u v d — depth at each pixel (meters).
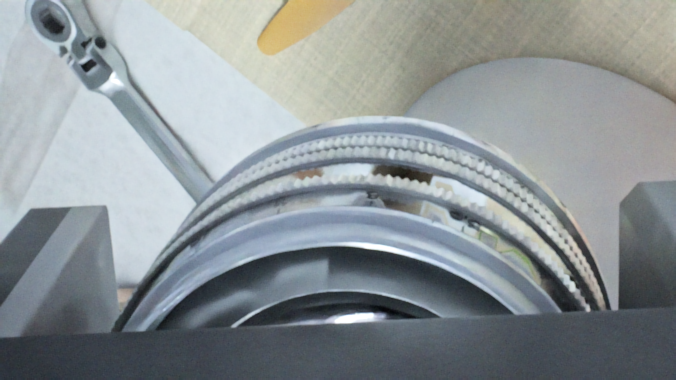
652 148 0.476
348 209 0.121
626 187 0.458
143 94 0.609
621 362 0.075
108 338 0.079
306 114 0.574
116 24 0.596
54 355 0.077
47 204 0.672
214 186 0.150
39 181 0.666
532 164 0.456
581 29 0.501
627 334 0.077
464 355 0.076
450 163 0.137
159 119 0.609
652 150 0.475
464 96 0.501
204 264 0.121
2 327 0.110
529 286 0.121
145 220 0.649
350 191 0.125
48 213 0.140
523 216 0.135
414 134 0.148
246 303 0.122
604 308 0.143
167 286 0.123
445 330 0.078
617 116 0.482
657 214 0.133
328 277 0.121
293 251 0.120
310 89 0.566
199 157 0.614
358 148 0.138
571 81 0.495
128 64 0.604
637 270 0.134
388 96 0.552
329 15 0.540
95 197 0.655
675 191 0.139
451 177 0.134
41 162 0.659
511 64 0.511
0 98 0.649
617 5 0.490
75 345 0.078
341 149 0.138
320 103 0.568
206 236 0.125
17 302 0.115
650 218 0.133
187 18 0.573
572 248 0.141
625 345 0.076
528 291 0.121
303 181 0.127
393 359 0.076
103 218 0.141
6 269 0.123
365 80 0.553
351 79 0.555
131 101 0.605
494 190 0.135
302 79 0.566
